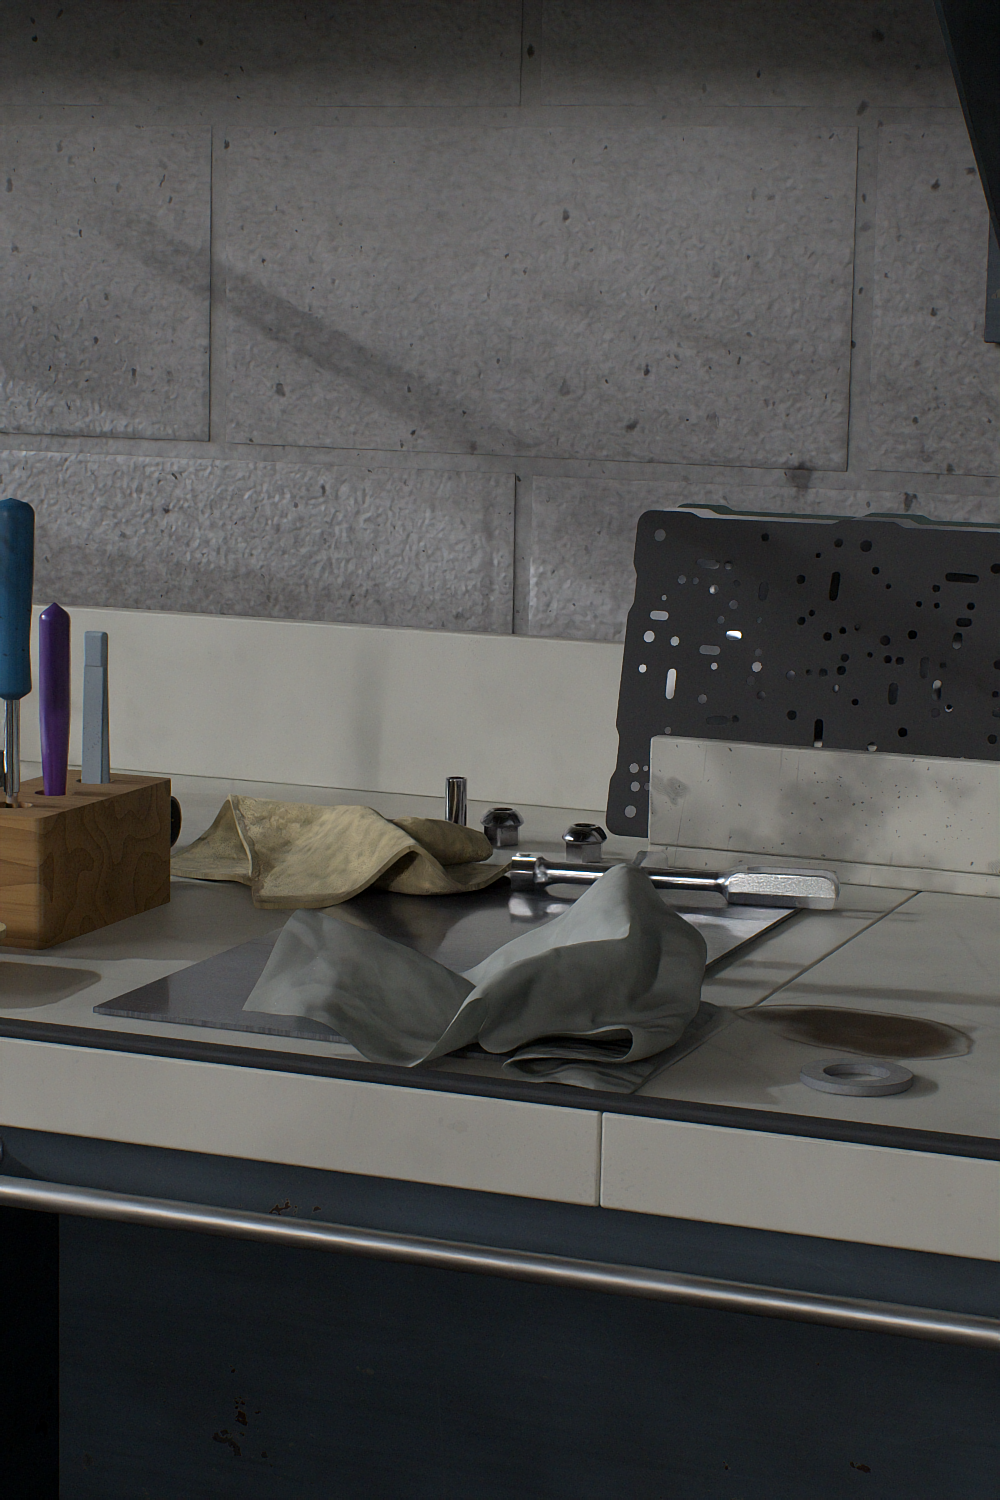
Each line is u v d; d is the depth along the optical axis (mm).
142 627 1957
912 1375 1804
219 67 1913
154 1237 1981
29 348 1988
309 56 1890
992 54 1641
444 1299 1910
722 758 1669
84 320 1970
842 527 1686
